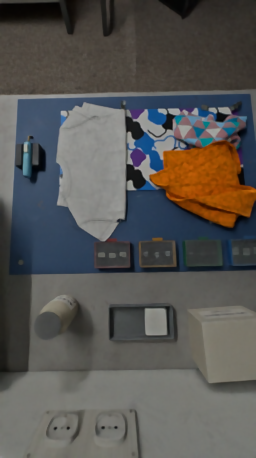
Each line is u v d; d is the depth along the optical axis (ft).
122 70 5.040
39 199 1.592
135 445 0.846
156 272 1.520
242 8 5.242
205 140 1.502
